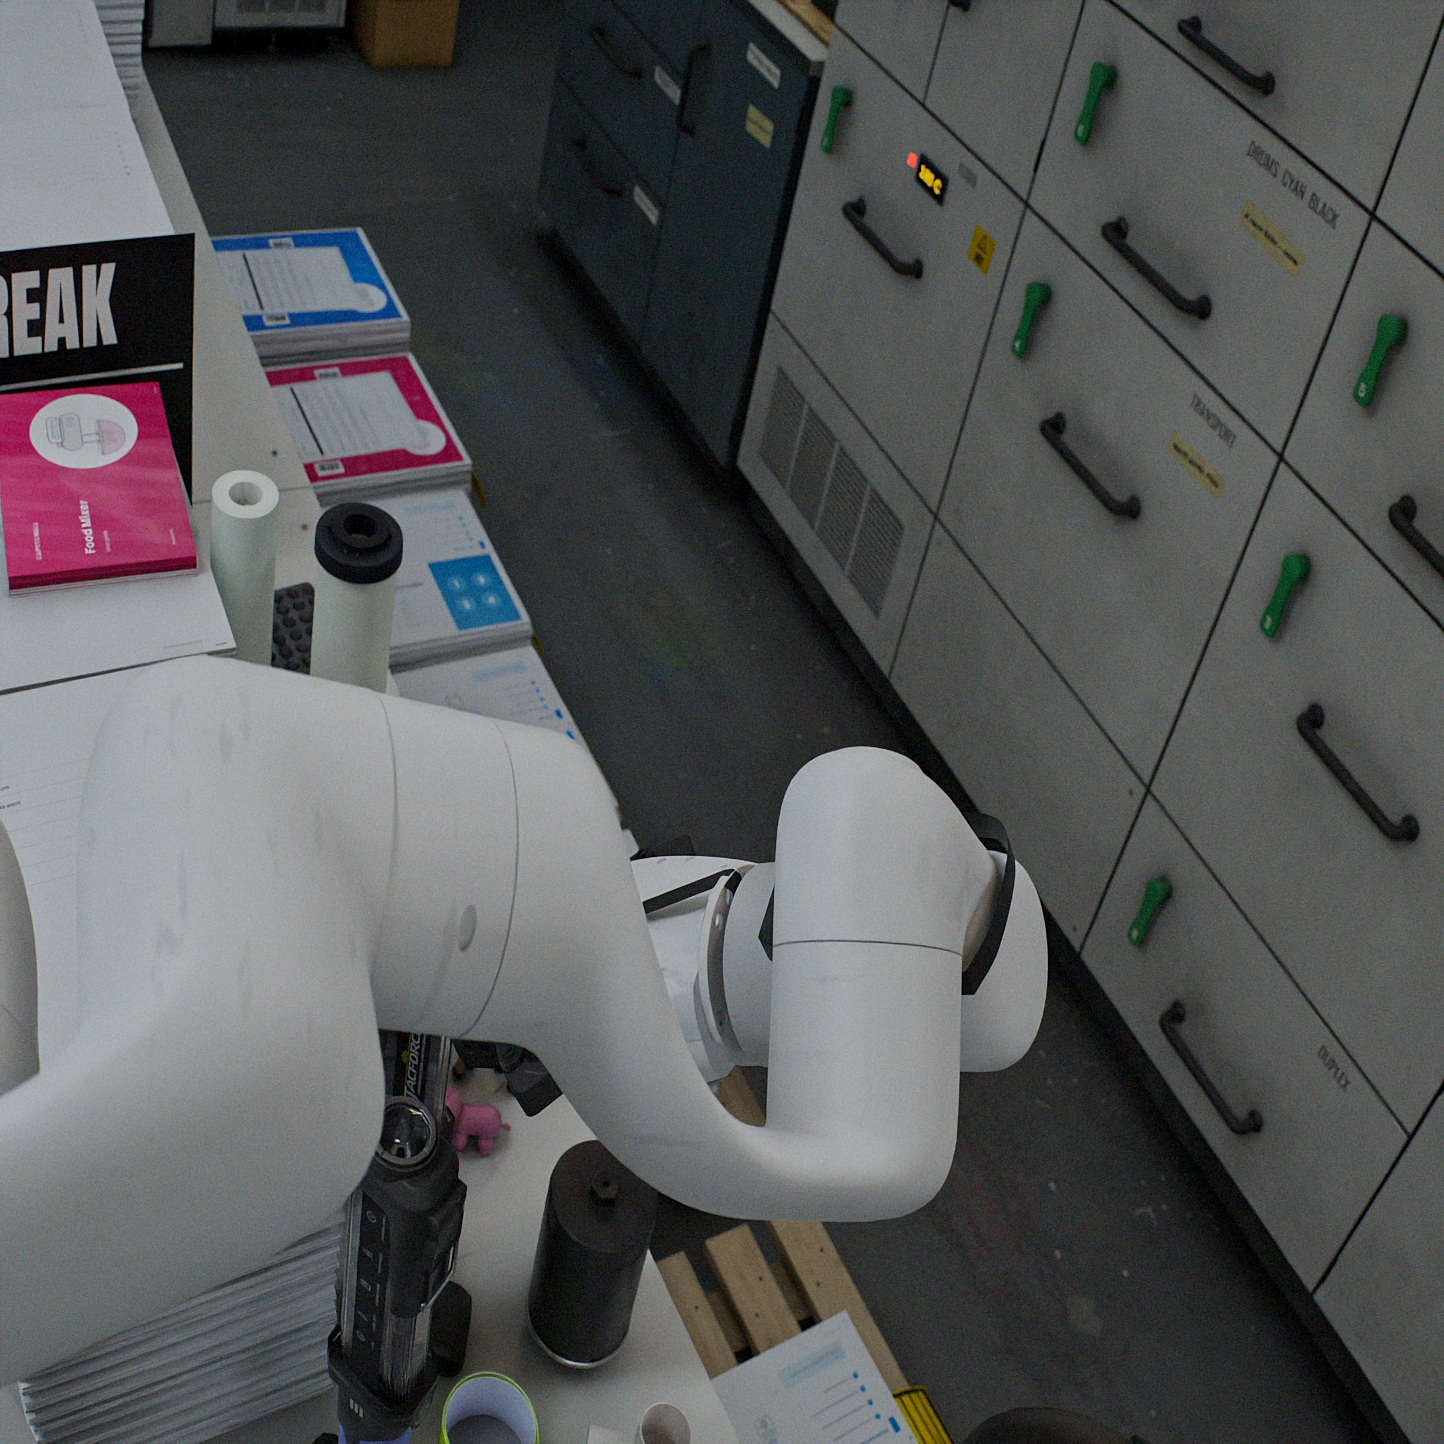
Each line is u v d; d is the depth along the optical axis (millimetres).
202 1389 917
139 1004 360
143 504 1144
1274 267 2122
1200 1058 2435
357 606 1192
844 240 2976
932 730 2934
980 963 596
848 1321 1889
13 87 1450
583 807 478
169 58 4383
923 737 3042
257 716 423
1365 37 1932
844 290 2997
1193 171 2223
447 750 458
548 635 3053
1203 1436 2216
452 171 4316
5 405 1179
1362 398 1988
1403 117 1903
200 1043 360
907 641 2966
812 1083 548
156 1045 357
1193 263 2249
